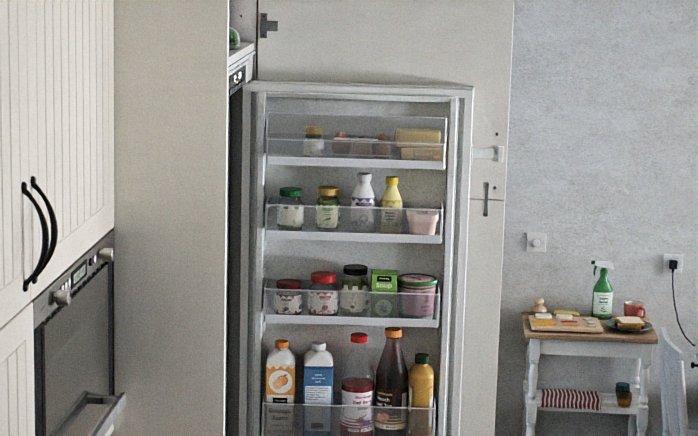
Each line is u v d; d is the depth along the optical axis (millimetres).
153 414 3111
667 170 6558
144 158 3010
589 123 6544
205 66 2967
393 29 3533
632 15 6444
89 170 2804
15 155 2317
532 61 6511
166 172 3013
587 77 6507
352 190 3563
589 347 6379
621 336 6337
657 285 6657
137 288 3062
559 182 6601
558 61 6503
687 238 6608
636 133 6537
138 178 3019
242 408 3657
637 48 6469
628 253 6639
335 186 3546
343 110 3528
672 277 6617
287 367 3559
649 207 6594
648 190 6581
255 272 3565
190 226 3030
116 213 3036
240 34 3551
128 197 3028
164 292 3060
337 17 3532
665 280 6650
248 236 3575
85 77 2746
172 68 2972
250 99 3513
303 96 3498
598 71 6499
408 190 3560
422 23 3527
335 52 3548
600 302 6580
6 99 2258
